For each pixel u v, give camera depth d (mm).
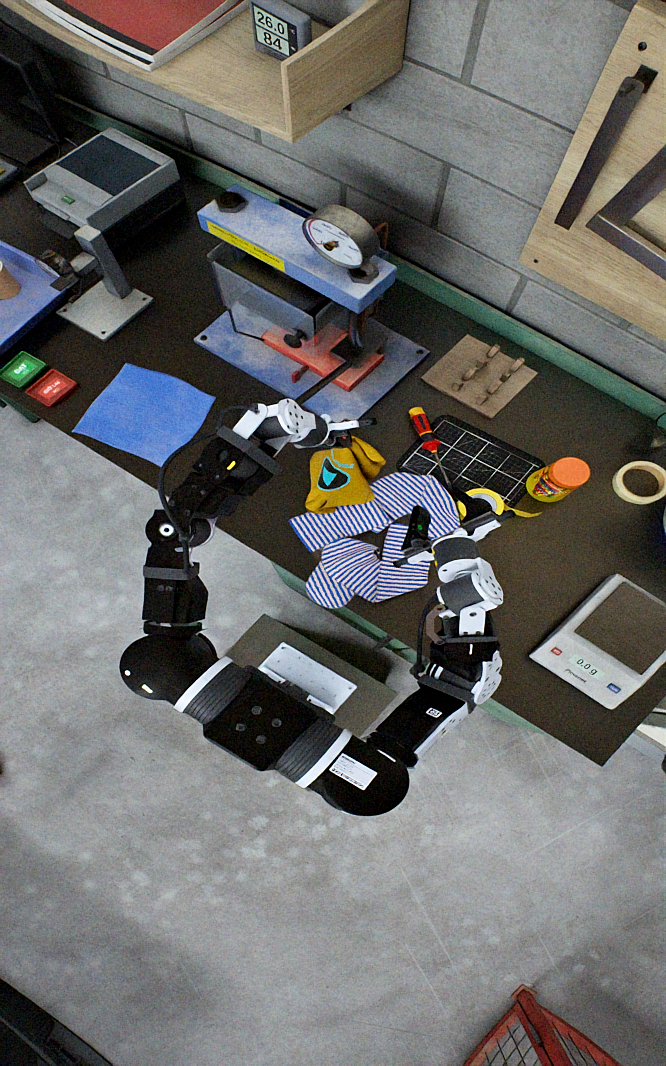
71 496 2290
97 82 1518
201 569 2232
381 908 1997
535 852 2032
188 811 2064
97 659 2168
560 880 2011
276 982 1944
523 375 1509
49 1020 1899
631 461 1476
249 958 1962
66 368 1529
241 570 2231
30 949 1963
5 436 2339
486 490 1421
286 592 2214
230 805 2068
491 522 956
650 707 1359
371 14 864
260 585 2219
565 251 1193
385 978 1946
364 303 1150
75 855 2033
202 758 2099
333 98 960
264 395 1513
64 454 2323
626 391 1460
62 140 1670
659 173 888
